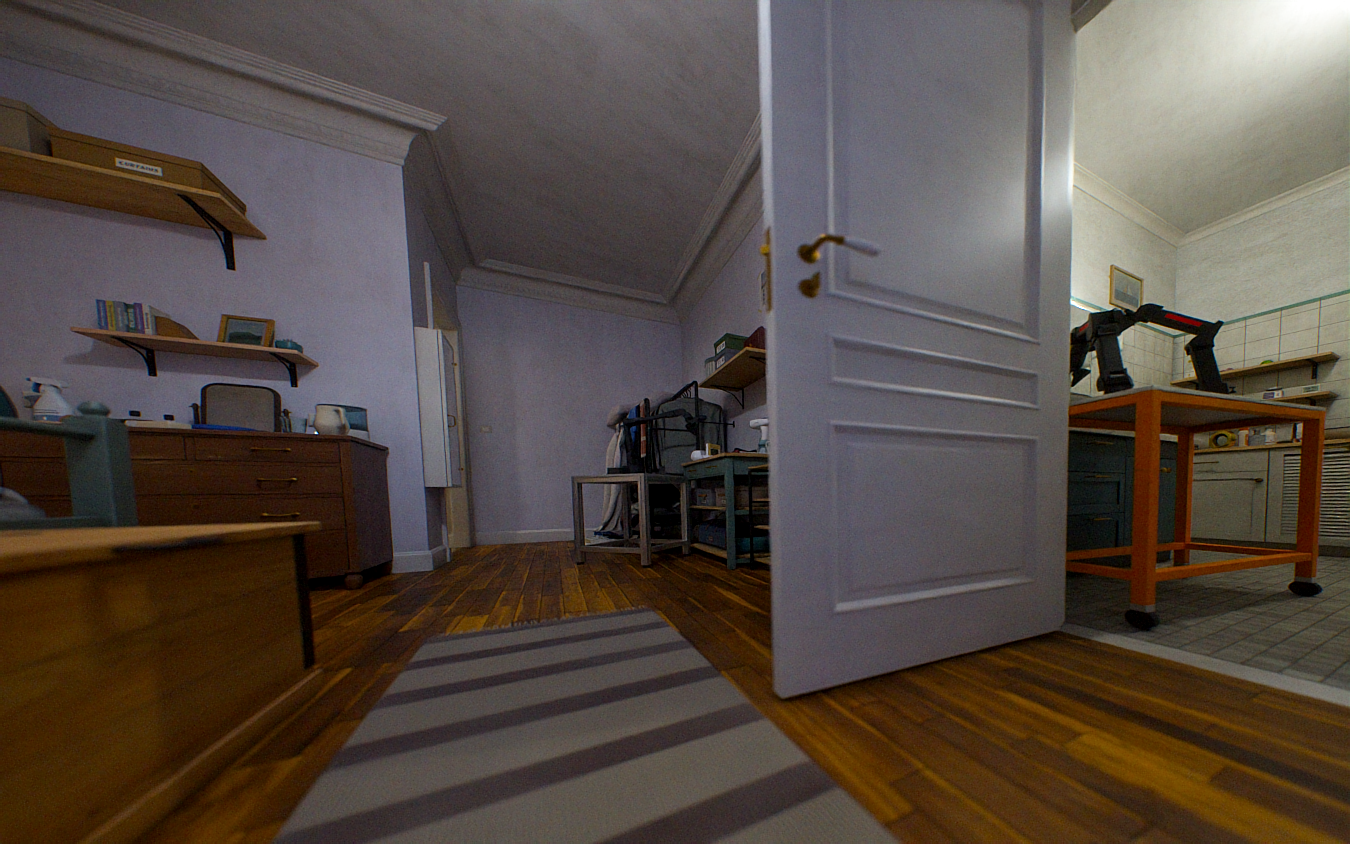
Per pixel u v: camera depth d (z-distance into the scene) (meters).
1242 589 1.568
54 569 0.408
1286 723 0.667
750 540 2.110
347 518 1.734
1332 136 2.168
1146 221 2.802
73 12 1.530
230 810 0.508
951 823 0.474
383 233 2.087
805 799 0.508
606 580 1.891
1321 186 2.484
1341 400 2.463
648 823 0.474
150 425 1.539
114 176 1.524
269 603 0.709
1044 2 0.975
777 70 0.699
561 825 0.473
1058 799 0.508
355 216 2.037
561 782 0.545
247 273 1.881
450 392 2.359
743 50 1.713
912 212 0.841
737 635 1.122
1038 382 1.024
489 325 3.393
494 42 1.671
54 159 1.458
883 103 0.799
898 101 0.814
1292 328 2.611
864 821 0.473
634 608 1.404
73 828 0.412
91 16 1.546
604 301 3.744
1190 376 2.950
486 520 3.439
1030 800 0.507
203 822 0.489
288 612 0.757
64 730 0.409
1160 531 2.103
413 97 1.895
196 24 1.595
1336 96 1.947
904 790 0.527
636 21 1.604
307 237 1.964
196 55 1.674
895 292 0.834
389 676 0.888
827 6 0.730
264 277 1.906
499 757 0.599
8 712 0.369
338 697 0.796
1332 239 2.465
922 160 0.846
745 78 1.828
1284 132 2.140
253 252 1.887
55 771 0.400
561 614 1.346
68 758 0.411
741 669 0.902
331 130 1.961
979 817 0.482
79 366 1.681
